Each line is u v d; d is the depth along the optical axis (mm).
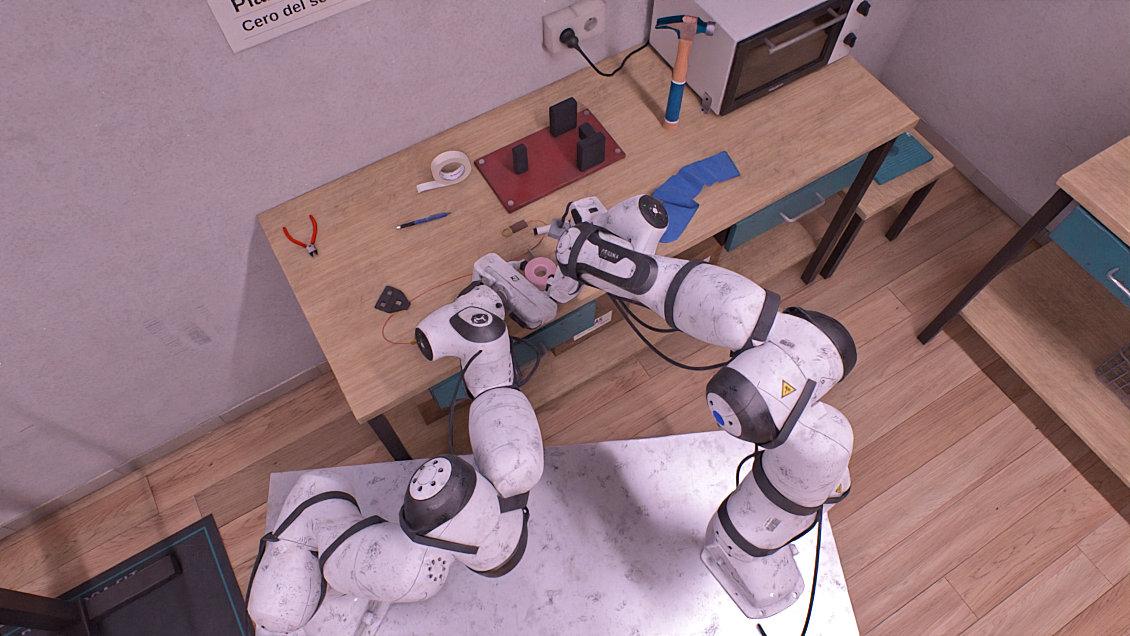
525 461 1059
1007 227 2775
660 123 1907
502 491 1055
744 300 969
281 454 2382
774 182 1813
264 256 1918
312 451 2386
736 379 944
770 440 960
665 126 1889
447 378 1616
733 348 1003
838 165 1858
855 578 2186
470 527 998
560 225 1385
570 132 1877
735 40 1685
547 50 1882
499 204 1789
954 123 2827
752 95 1886
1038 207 2676
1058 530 2246
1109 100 2278
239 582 2196
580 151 1750
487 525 1013
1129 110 2240
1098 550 2217
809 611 1153
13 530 2260
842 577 1476
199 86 1443
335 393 2481
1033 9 2353
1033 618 2129
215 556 2230
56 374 1848
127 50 1313
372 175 1835
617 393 2472
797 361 947
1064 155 2494
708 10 1731
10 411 1864
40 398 1885
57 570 2217
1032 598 2155
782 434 949
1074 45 2293
